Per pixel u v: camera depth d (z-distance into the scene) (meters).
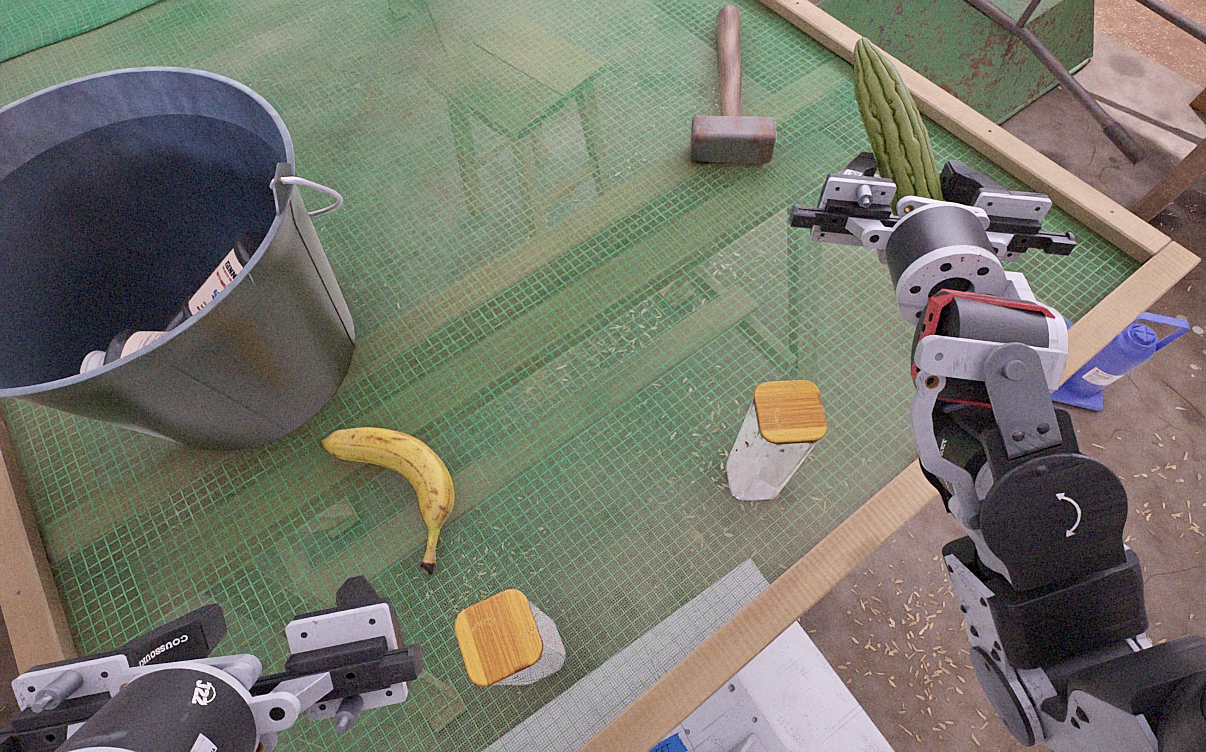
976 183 0.420
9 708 1.250
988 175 0.793
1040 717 0.345
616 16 0.929
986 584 0.340
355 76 0.885
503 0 0.954
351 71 0.890
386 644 0.267
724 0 0.935
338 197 0.541
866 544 0.547
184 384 0.472
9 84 0.903
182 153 0.594
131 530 0.596
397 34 0.924
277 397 0.569
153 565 0.711
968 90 1.822
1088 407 1.455
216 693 0.228
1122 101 1.915
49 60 0.925
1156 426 1.438
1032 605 0.318
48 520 0.632
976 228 0.352
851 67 0.858
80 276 0.602
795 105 0.828
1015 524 0.300
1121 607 0.320
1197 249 1.658
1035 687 0.346
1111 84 1.951
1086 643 0.330
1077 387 1.439
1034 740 0.347
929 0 1.831
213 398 0.509
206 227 0.661
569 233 0.744
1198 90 1.926
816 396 0.459
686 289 1.596
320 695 0.252
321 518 1.184
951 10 1.796
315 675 0.255
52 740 0.248
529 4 0.948
